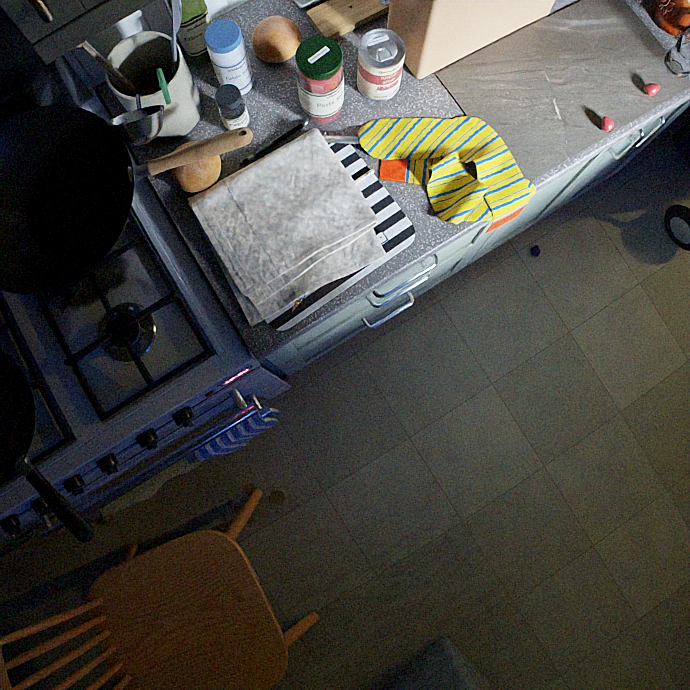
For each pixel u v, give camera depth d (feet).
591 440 6.102
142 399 3.269
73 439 3.237
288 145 3.327
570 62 3.471
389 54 3.106
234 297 3.276
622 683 5.730
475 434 6.116
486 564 5.930
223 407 4.285
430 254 3.366
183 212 3.344
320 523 5.993
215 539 4.546
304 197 3.275
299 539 5.970
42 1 1.438
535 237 6.405
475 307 6.298
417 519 5.997
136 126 2.600
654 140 6.576
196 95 3.266
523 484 6.043
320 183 3.289
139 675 4.386
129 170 3.011
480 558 5.939
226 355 3.315
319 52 2.897
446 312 6.291
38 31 1.648
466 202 3.259
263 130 3.412
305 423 6.134
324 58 2.894
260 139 3.404
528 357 6.225
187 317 3.291
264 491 6.038
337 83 3.050
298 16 3.522
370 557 5.945
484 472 6.062
